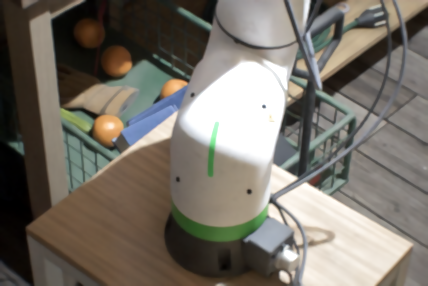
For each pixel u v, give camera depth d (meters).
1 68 2.565
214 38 1.554
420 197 2.683
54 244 1.591
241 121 1.419
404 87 2.979
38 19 1.860
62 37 2.650
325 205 1.655
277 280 1.551
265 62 1.510
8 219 2.611
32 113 2.011
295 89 2.684
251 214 1.496
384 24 2.872
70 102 2.447
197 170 1.429
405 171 2.745
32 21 1.852
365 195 2.685
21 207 2.639
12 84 2.244
